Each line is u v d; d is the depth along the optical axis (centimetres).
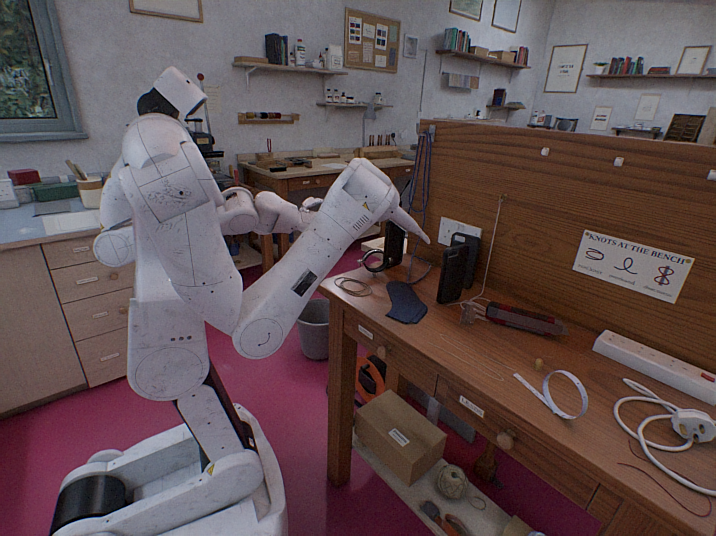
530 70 547.9
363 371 182.9
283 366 203.1
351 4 321.2
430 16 384.8
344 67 338.7
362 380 174.1
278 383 190.8
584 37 511.1
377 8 339.7
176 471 104.7
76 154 232.0
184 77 59.0
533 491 141.4
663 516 49.5
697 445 59.2
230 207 87.8
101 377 177.4
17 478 136.0
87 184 172.5
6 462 141.7
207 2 250.1
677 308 74.8
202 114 273.4
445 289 97.2
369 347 100.8
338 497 136.6
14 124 217.0
